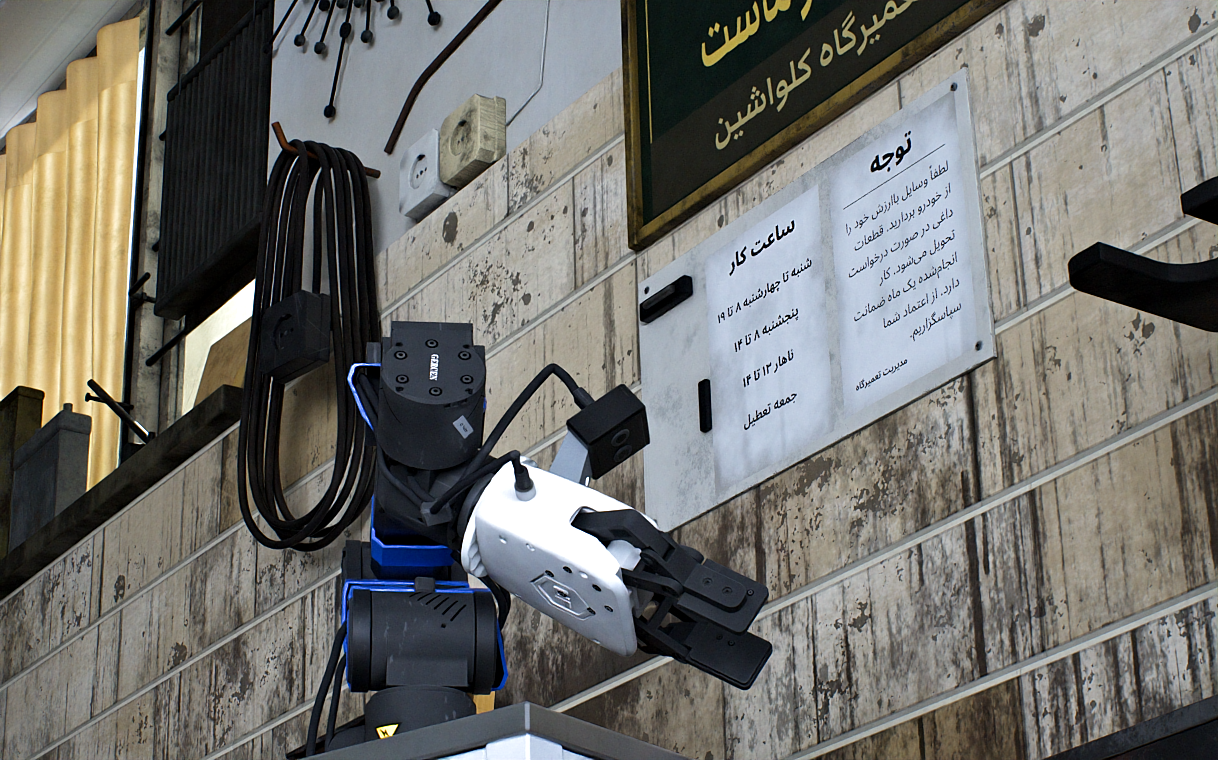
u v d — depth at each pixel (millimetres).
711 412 2392
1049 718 1932
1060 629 1945
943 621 2061
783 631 2234
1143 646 1867
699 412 2397
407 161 3010
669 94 2578
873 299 2224
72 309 4467
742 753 2243
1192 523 1854
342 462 2873
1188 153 1943
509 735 1241
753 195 2424
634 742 1298
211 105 4097
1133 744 1229
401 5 3207
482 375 1474
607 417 1519
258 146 3899
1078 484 1965
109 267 4355
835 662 2164
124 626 3449
